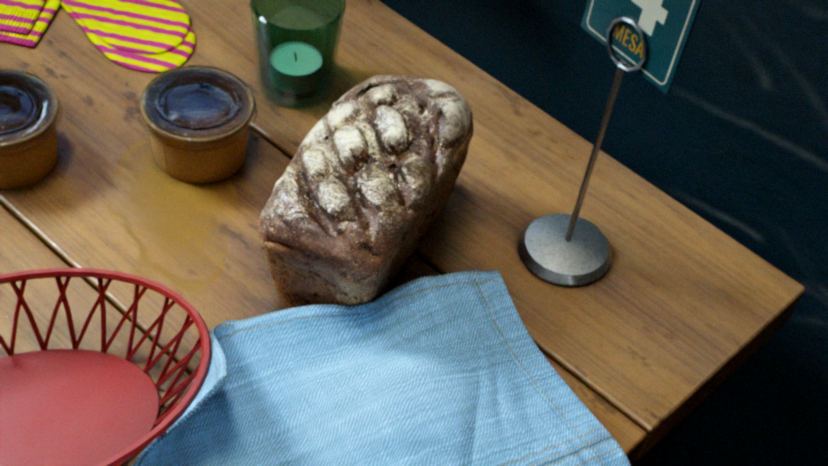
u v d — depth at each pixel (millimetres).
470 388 687
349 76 866
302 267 680
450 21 977
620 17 640
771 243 869
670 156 891
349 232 657
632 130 903
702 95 838
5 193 777
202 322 665
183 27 878
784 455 987
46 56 856
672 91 854
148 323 724
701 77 829
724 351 743
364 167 661
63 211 772
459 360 701
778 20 761
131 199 782
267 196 792
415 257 770
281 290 716
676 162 890
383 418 665
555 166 827
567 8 880
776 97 795
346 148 672
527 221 795
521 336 732
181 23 880
